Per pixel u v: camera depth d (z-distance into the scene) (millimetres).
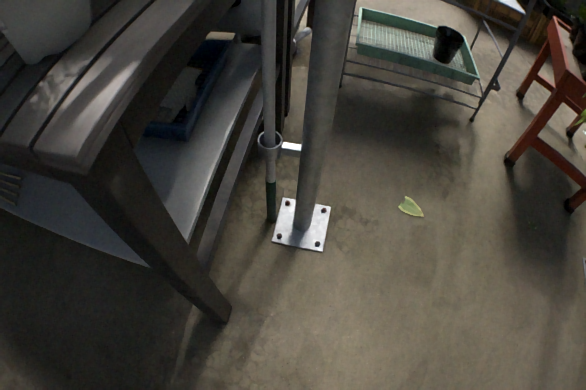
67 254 827
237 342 749
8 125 175
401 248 891
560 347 712
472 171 1040
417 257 878
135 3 256
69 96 187
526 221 948
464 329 771
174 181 593
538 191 1016
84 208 555
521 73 1425
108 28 233
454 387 688
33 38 186
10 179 580
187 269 424
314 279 841
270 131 594
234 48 805
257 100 730
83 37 228
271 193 782
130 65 201
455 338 759
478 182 1018
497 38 1604
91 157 178
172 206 567
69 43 221
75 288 778
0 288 735
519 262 871
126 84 196
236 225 908
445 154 1070
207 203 938
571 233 928
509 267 863
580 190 898
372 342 759
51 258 814
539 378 669
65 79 197
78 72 201
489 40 1567
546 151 907
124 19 239
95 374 663
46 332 697
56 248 832
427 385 696
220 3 329
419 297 820
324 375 715
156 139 642
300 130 1086
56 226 531
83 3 209
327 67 427
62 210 549
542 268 859
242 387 692
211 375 702
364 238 903
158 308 777
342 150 1053
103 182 207
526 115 1235
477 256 882
